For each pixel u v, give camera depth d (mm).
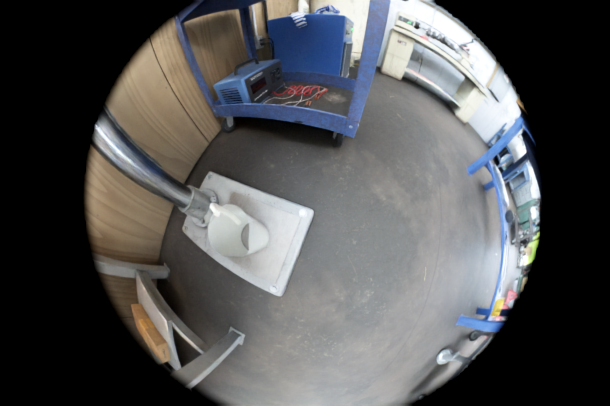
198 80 273
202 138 520
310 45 441
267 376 174
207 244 363
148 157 138
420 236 425
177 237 404
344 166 533
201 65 254
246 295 350
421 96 980
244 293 352
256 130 616
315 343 283
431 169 548
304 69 621
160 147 289
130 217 174
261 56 542
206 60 256
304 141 580
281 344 276
